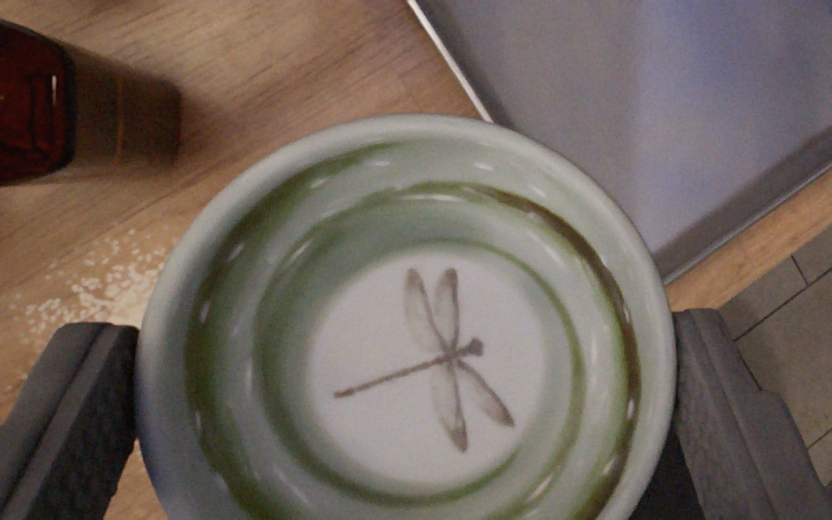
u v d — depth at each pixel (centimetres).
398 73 38.0
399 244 15.0
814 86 44.9
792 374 152.1
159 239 35.8
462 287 15.2
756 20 43.3
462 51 38.4
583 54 40.5
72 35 33.8
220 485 13.0
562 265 15.5
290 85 36.6
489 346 15.2
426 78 38.4
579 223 15.1
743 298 146.6
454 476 14.6
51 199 34.3
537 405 15.2
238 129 36.2
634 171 42.2
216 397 13.5
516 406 15.1
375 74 37.7
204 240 13.0
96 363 11.7
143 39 34.6
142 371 12.5
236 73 35.9
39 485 9.9
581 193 14.6
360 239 14.8
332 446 14.2
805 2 44.0
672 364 14.4
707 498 13.3
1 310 34.3
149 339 12.6
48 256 34.6
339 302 14.7
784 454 12.2
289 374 14.2
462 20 38.5
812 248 149.7
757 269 45.5
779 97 44.3
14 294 34.4
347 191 14.5
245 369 13.9
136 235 35.5
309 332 14.5
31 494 9.8
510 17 39.2
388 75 37.9
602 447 14.8
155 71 34.9
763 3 43.3
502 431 15.0
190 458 12.7
